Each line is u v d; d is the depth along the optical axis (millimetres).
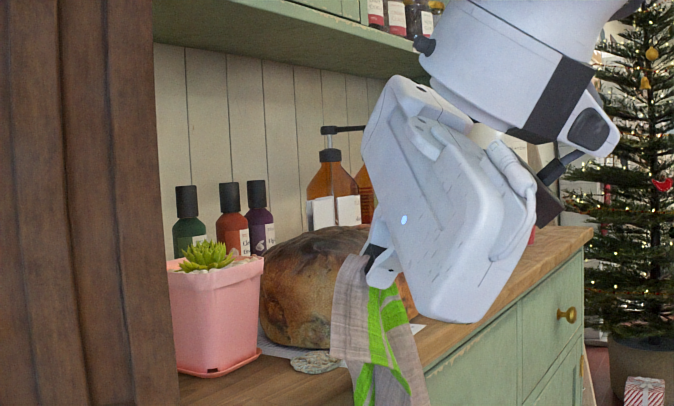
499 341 693
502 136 1053
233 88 938
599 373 2407
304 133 1094
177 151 838
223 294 416
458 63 292
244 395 379
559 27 271
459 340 539
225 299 418
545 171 362
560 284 968
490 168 293
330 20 798
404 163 360
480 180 282
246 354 445
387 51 989
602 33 4400
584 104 306
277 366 435
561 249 898
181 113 845
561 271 975
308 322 462
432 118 372
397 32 1019
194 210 727
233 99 937
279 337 481
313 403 361
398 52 1003
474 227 267
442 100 392
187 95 856
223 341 419
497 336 687
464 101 306
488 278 278
